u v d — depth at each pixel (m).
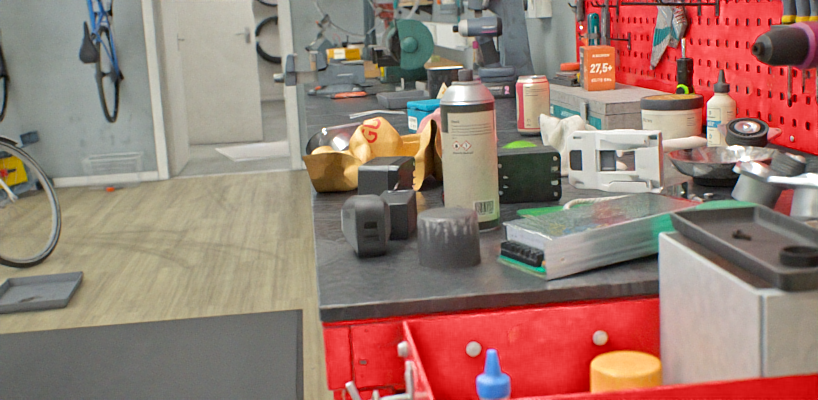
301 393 3.320
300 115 8.036
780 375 0.769
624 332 0.984
